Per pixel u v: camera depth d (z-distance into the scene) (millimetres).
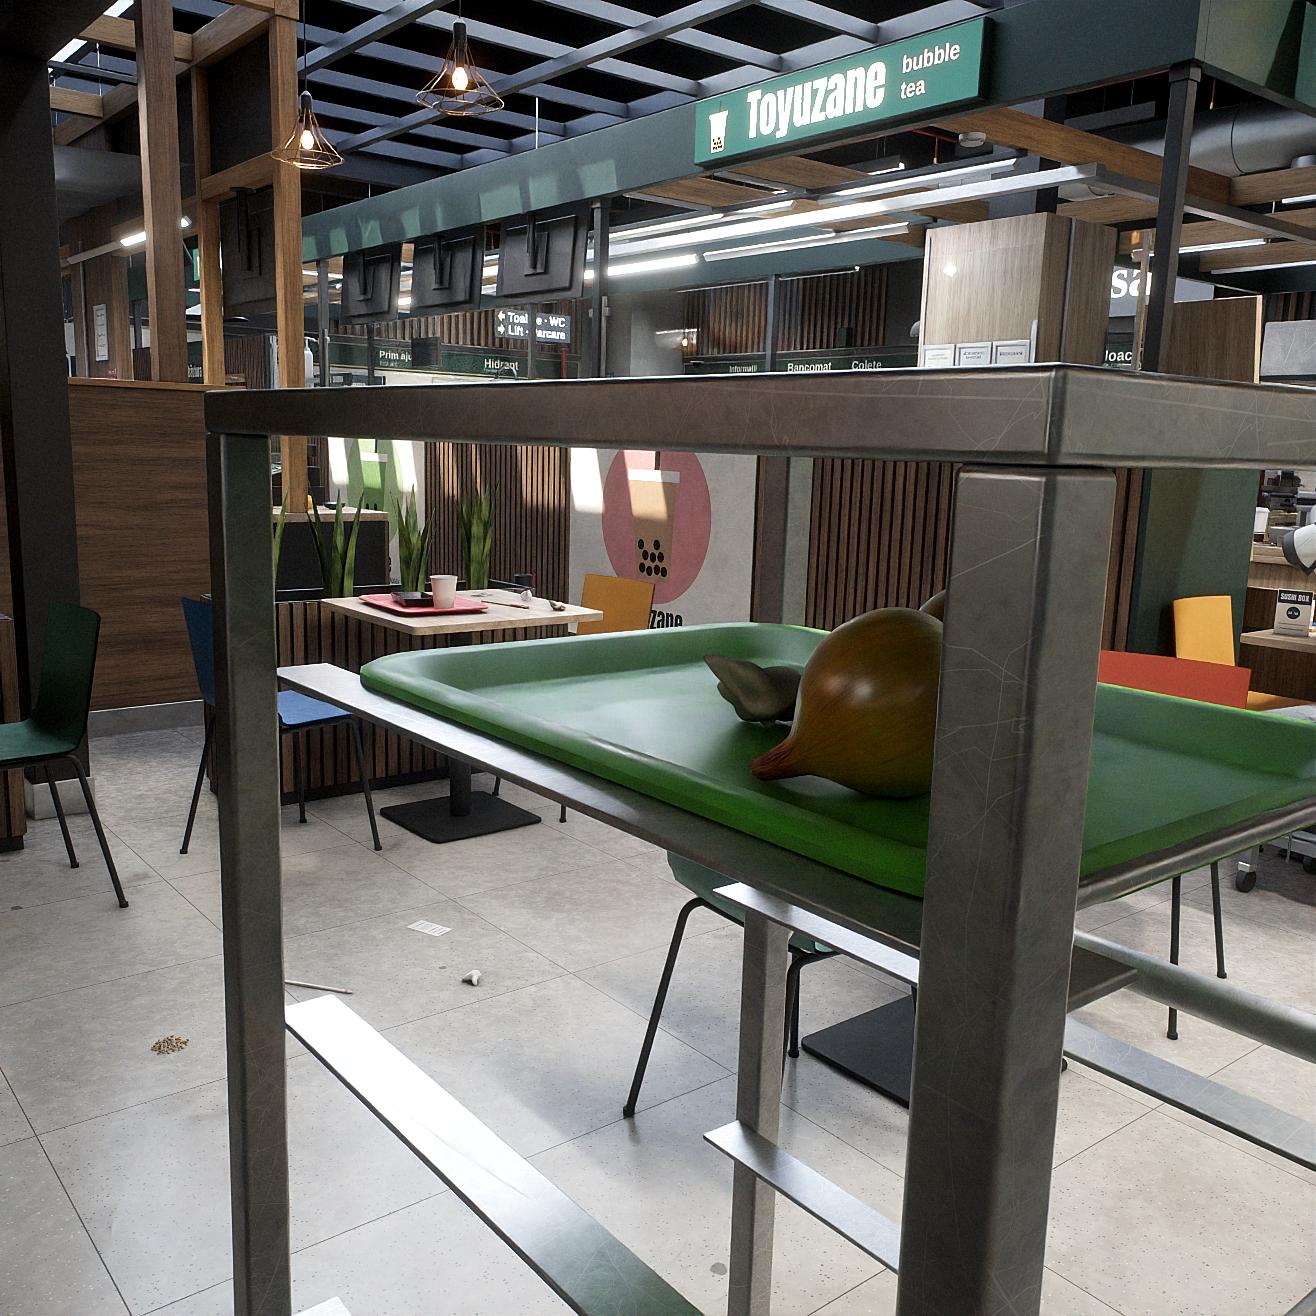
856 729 441
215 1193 2122
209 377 6351
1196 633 4459
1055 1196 2186
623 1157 2260
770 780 489
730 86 10764
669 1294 456
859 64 4909
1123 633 4298
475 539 4756
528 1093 2469
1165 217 4072
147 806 4253
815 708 453
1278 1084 2605
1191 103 4010
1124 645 4299
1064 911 265
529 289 7087
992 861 256
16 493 3897
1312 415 301
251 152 5788
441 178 7599
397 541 8502
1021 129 5342
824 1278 1952
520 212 6959
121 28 5853
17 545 3951
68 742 3271
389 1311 1851
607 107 11746
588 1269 469
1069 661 251
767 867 360
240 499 594
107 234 7441
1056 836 258
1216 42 3990
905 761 441
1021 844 252
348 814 4229
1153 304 4130
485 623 3762
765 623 793
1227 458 279
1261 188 6366
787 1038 2091
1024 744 248
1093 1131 2399
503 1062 2588
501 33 9793
